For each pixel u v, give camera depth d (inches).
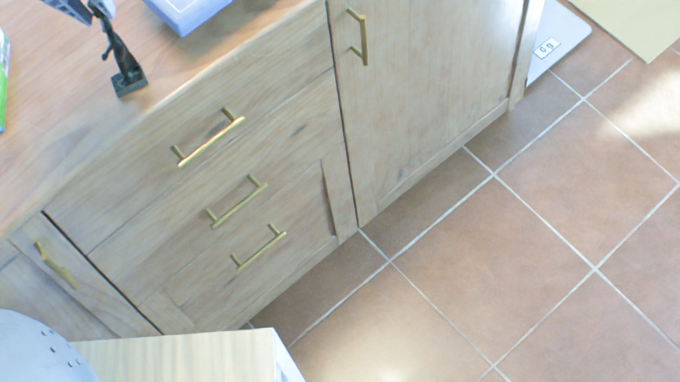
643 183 71.33
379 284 65.88
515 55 63.08
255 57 37.21
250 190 46.48
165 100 33.71
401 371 62.77
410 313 64.92
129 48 34.88
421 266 66.76
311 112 45.30
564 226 69.03
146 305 46.41
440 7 47.98
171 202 40.68
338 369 62.55
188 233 44.39
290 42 38.52
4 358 16.64
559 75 76.09
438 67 54.22
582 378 63.19
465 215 69.01
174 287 47.65
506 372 63.15
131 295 44.13
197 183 41.39
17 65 34.31
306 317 64.29
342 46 42.51
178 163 36.60
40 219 32.77
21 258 33.86
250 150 43.20
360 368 62.69
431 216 68.81
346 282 65.80
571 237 68.61
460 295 65.82
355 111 49.33
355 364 62.81
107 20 29.24
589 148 72.63
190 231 44.41
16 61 34.42
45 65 34.34
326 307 64.76
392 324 64.43
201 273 49.77
